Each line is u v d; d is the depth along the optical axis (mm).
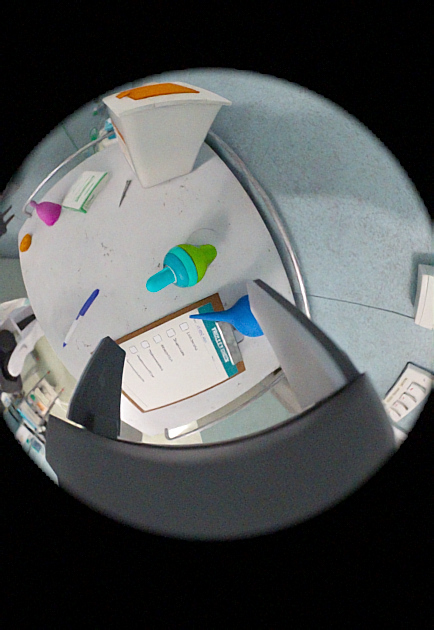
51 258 107
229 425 1080
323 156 50
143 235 155
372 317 105
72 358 145
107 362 60
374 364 105
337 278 152
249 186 192
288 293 239
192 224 171
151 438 1328
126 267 157
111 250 146
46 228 87
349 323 157
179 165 117
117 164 107
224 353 216
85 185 90
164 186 146
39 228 77
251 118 57
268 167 129
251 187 191
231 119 74
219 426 1122
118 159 104
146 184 126
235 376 238
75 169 71
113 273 153
